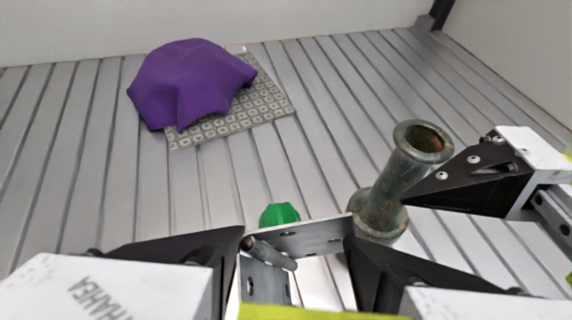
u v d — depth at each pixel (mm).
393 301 74
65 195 455
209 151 527
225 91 571
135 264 67
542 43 630
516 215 164
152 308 56
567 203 142
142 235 418
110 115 577
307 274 393
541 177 146
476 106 649
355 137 584
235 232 117
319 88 666
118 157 509
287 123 585
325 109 619
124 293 59
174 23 693
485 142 172
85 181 474
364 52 780
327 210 458
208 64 533
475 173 158
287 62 731
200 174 508
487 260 417
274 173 501
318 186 488
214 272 71
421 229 444
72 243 406
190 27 711
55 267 64
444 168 169
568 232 135
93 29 655
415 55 782
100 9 629
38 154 506
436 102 652
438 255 418
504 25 701
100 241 422
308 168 512
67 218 443
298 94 648
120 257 74
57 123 561
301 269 397
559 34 597
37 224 422
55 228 419
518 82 694
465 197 159
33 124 552
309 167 514
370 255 100
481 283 80
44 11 604
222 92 565
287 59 740
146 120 542
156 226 428
